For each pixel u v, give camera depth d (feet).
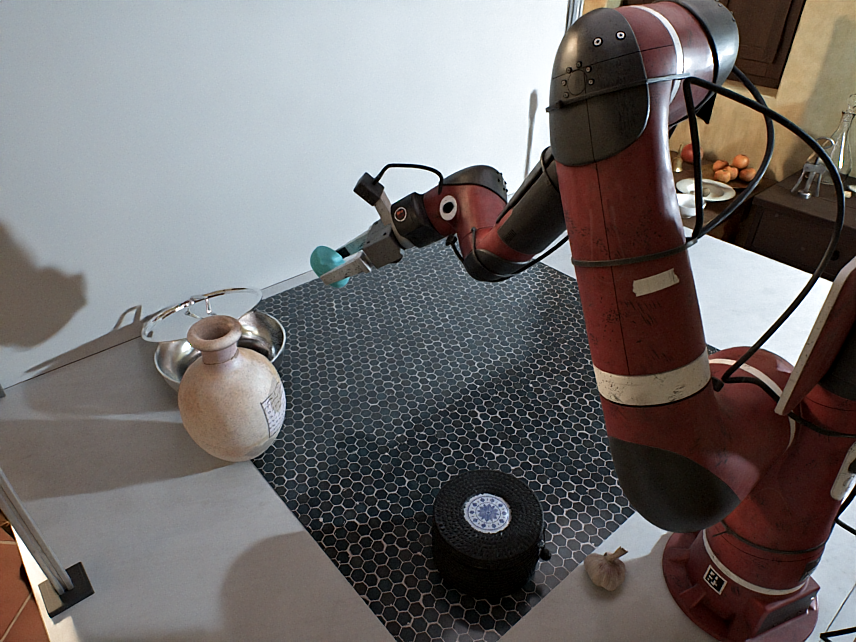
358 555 2.961
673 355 1.736
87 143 3.651
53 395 3.928
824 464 2.144
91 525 3.106
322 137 4.713
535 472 3.386
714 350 4.290
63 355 4.145
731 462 1.883
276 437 3.614
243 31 3.955
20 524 2.473
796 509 2.292
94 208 3.847
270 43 4.108
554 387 3.974
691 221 6.626
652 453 1.855
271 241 4.840
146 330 4.180
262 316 4.287
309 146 4.673
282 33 4.131
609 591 2.802
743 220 7.833
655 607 2.736
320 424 3.702
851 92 6.672
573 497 3.243
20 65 3.258
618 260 1.681
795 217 6.223
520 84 5.892
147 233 4.148
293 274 5.134
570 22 5.905
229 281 4.752
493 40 5.408
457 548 2.640
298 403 3.857
